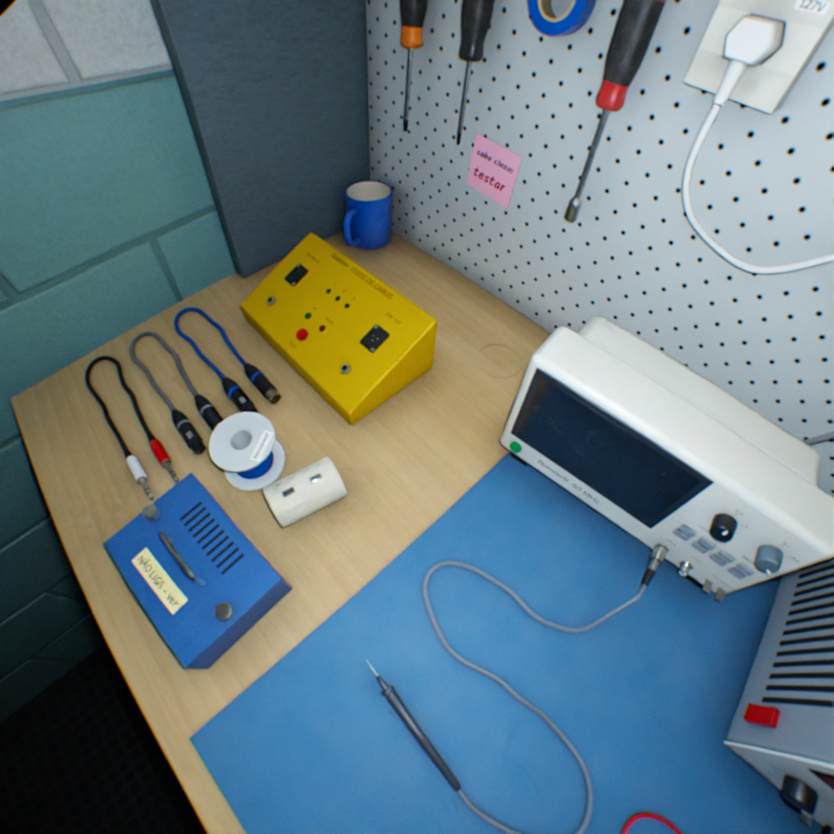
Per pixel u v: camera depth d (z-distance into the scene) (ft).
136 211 1.652
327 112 1.804
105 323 1.860
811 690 0.896
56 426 1.518
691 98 1.021
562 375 1.140
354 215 2.075
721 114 0.993
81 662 3.303
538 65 1.264
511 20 1.222
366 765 0.990
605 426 1.133
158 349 1.796
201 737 0.985
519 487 1.522
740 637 1.231
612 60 1.014
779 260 1.100
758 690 1.052
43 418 1.534
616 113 1.194
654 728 1.072
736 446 1.033
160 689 1.048
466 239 2.052
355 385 1.578
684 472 1.038
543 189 1.574
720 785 0.989
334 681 1.113
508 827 0.916
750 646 1.214
